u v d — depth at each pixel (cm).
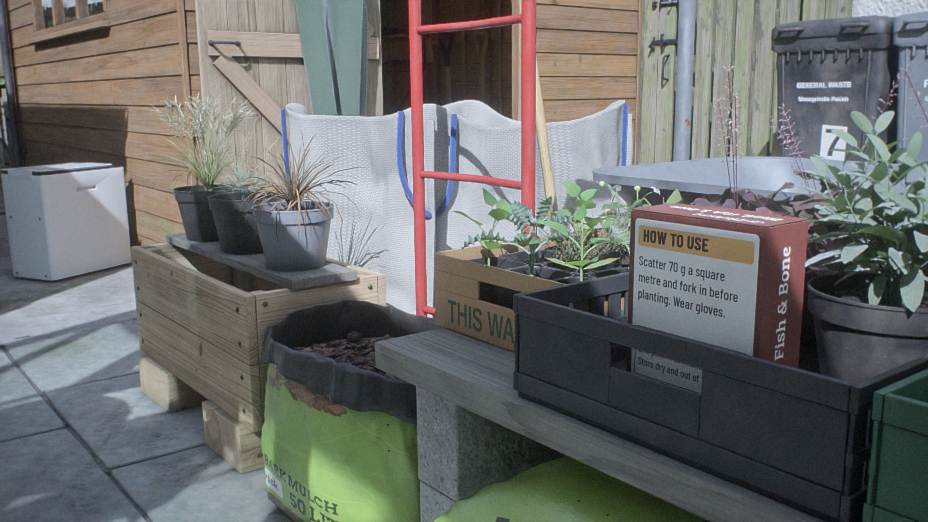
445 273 124.3
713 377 75.4
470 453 120.7
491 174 198.1
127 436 194.2
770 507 71.3
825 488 67.9
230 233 194.8
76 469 177.3
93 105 428.9
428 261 195.0
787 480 70.5
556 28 434.3
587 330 86.9
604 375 86.0
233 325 170.9
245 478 172.2
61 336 276.1
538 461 129.5
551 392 92.5
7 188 356.2
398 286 198.2
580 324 87.6
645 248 83.0
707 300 77.9
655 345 79.9
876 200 87.4
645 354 84.7
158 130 355.0
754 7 411.4
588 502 99.9
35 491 167.6
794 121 341.8
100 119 421.1
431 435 123.7
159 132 354.2
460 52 597.4
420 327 171.7
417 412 125.9
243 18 324.1
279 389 150.4
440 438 121.9
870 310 82.3
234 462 176.1
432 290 193.6
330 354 161.9
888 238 83.3
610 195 227.5
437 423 122.0
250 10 325.6
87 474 174.9
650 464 81.3
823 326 88.2
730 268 75.5
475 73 587.3
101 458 182.6
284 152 236.7
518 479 111.5
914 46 299.8
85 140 448.2
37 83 517.6
